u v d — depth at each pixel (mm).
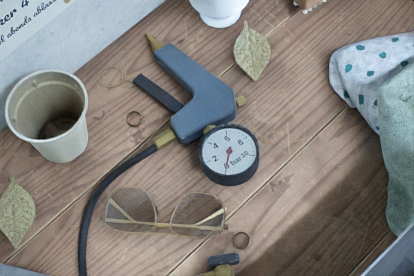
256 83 891
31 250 797
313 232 795
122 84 898
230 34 928
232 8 884
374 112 811
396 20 929
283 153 843
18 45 796
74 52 887
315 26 929
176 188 827
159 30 935
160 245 795
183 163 842
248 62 879
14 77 830
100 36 906
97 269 784
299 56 907
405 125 761
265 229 799
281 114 868
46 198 827
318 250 784
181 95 886
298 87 885
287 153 843
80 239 792
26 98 819
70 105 851
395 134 768
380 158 835
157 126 867
